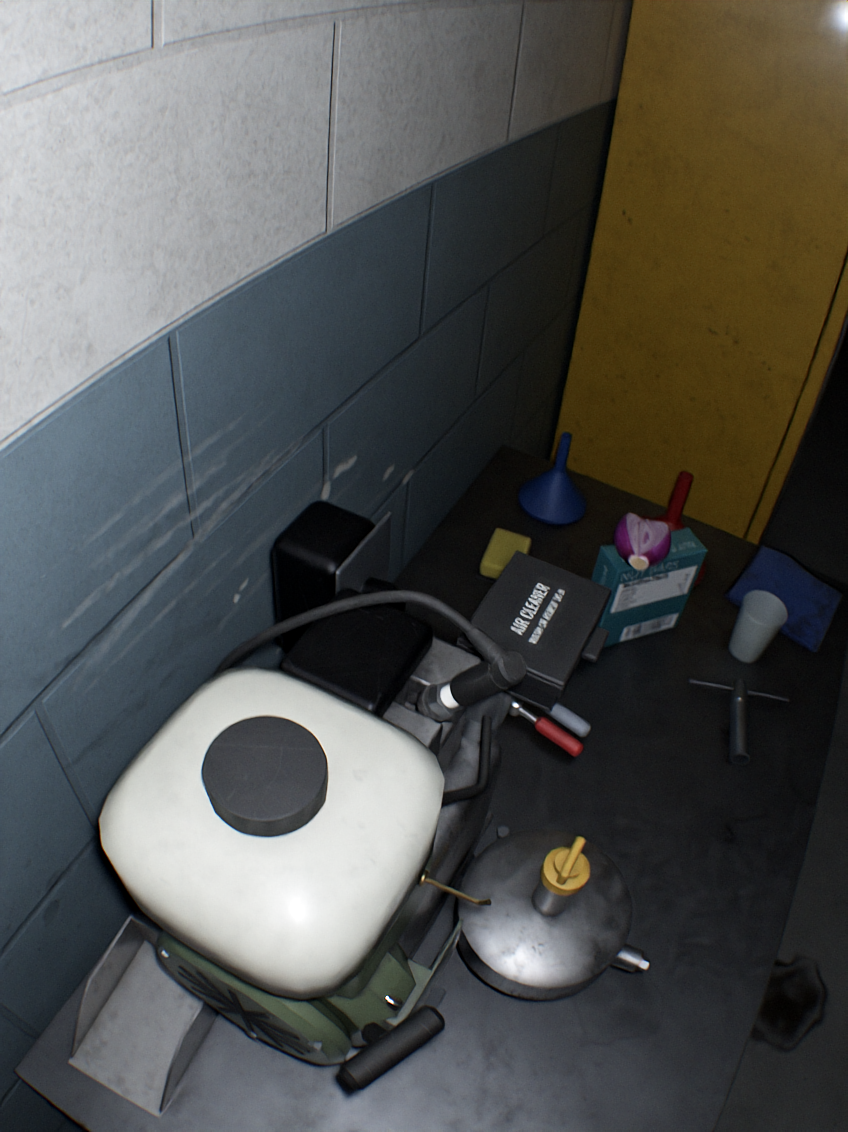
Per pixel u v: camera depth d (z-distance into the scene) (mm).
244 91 496
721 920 843
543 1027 751
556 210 1230
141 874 420
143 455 581
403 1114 676
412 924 603
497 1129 670
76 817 661
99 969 688
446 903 847
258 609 851
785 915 847
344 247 717
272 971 409
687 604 1191
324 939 404
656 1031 749
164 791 445
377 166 703
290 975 409
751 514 1663
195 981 565
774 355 1425
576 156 1213
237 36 459
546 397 1633
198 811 438
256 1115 660
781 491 1594
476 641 494
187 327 566
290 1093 681
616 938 676
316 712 495
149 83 416
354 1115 672
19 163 362
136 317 511
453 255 945
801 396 1451
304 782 434
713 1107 684
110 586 602
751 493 1633
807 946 1459
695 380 1541
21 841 593
